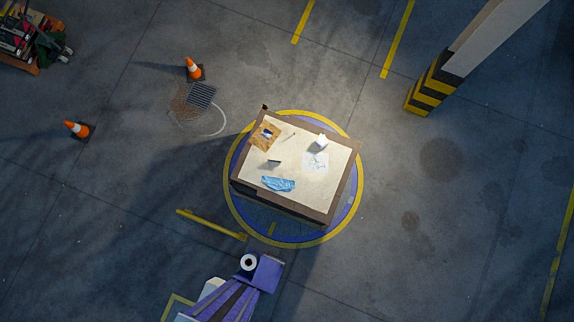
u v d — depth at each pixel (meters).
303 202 4.051
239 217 4.902
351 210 4.932
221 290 3.130
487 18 3.108
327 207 4.043
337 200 4.059
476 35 3.342
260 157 4.140
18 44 4.813
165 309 4.682
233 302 2.892
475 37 3.370
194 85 5.238
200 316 2.201
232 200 4.941
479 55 3.576
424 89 4.493
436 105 4.740
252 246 4.831
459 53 3.663
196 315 2.151
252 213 4.910
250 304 3.140
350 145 4.175
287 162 4.132
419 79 4.847
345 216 4.914
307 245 4.843
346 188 4.982
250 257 4.229
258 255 4.738
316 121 5.152
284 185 4.075
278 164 4.127
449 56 4.056
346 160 4.142
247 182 4.087
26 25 4.854
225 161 5.040
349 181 5.000
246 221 4.890
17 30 4.840
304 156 4.146
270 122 4.216
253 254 4.409
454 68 3.919
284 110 5.181
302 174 4.108
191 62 4.918
